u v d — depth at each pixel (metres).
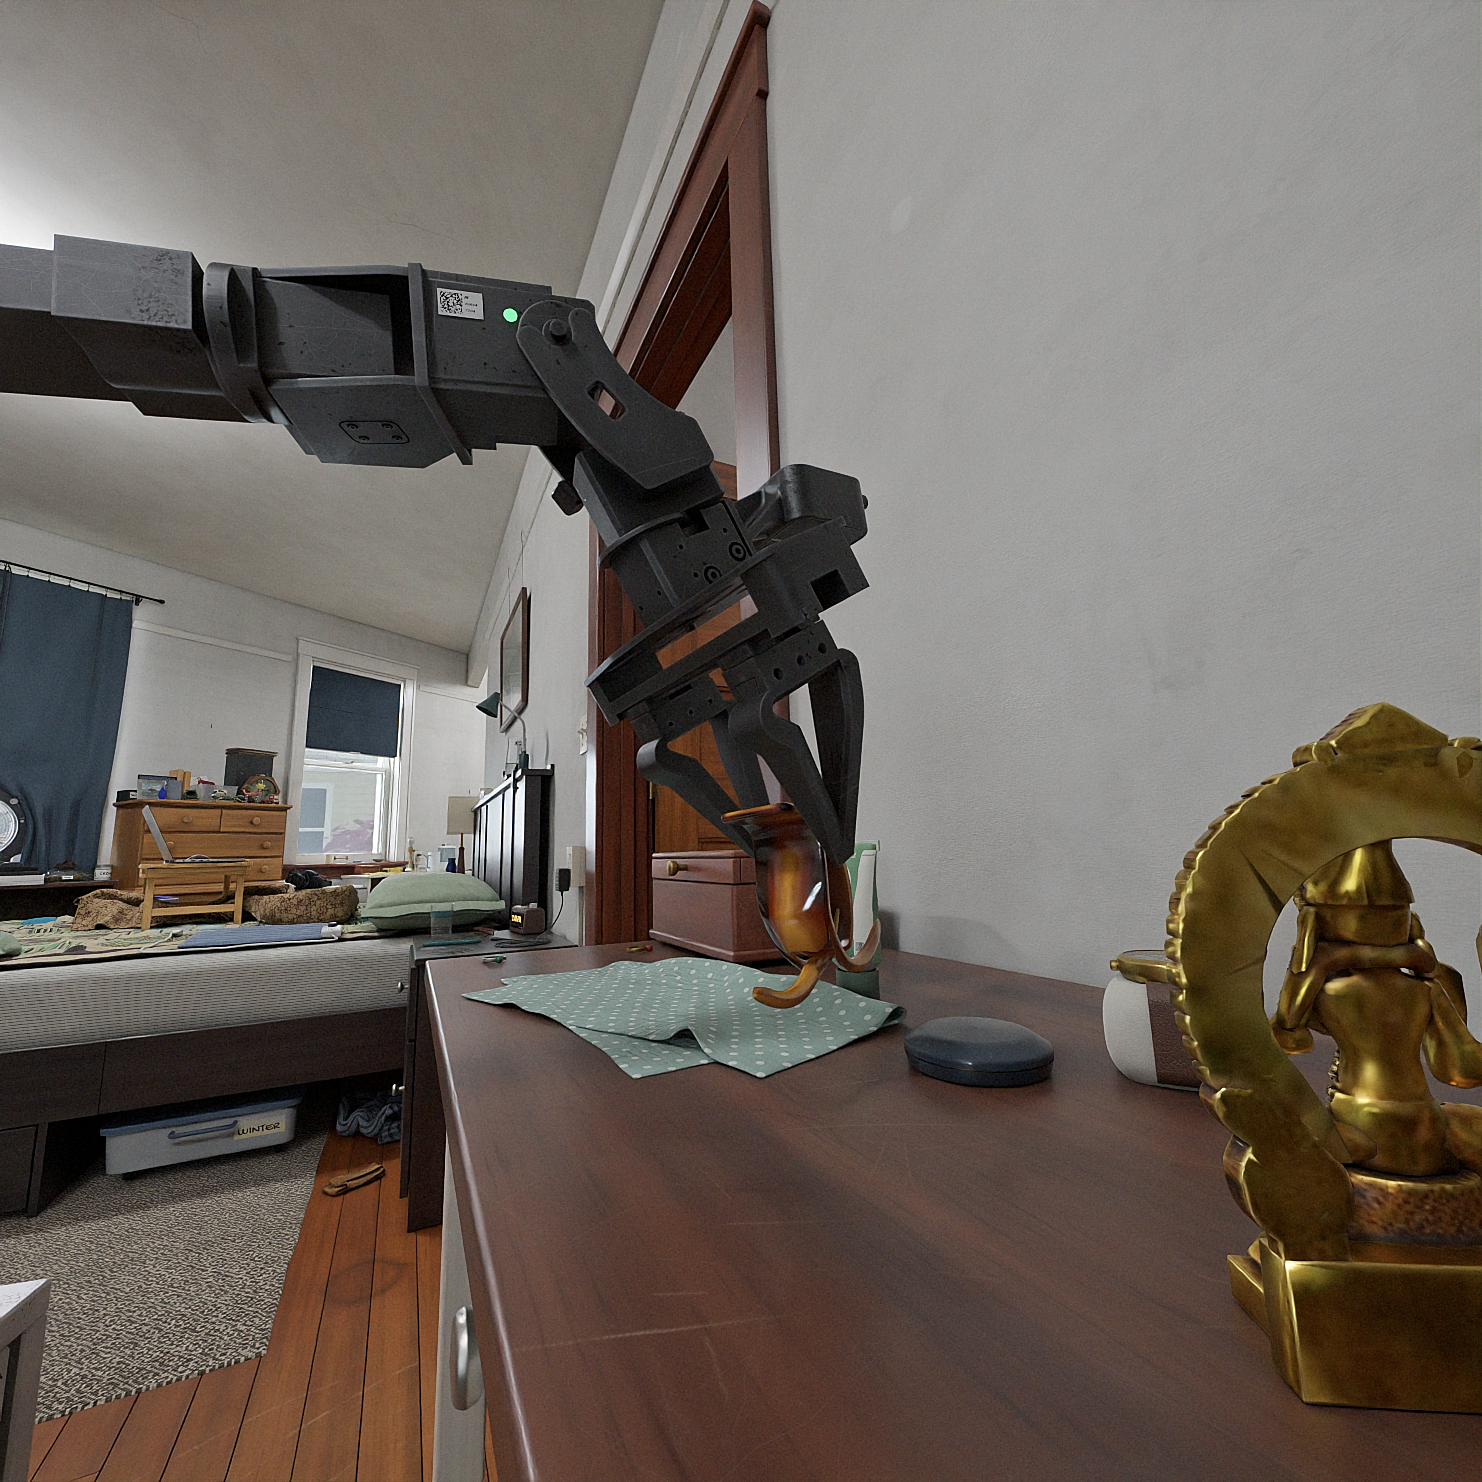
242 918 2.901
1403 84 0.354
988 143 0.622
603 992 0.475
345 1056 1.965
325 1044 1.948
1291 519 0.390
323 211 2.077
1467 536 0.324
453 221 2.121
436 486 3.627
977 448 0.616
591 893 1.734
